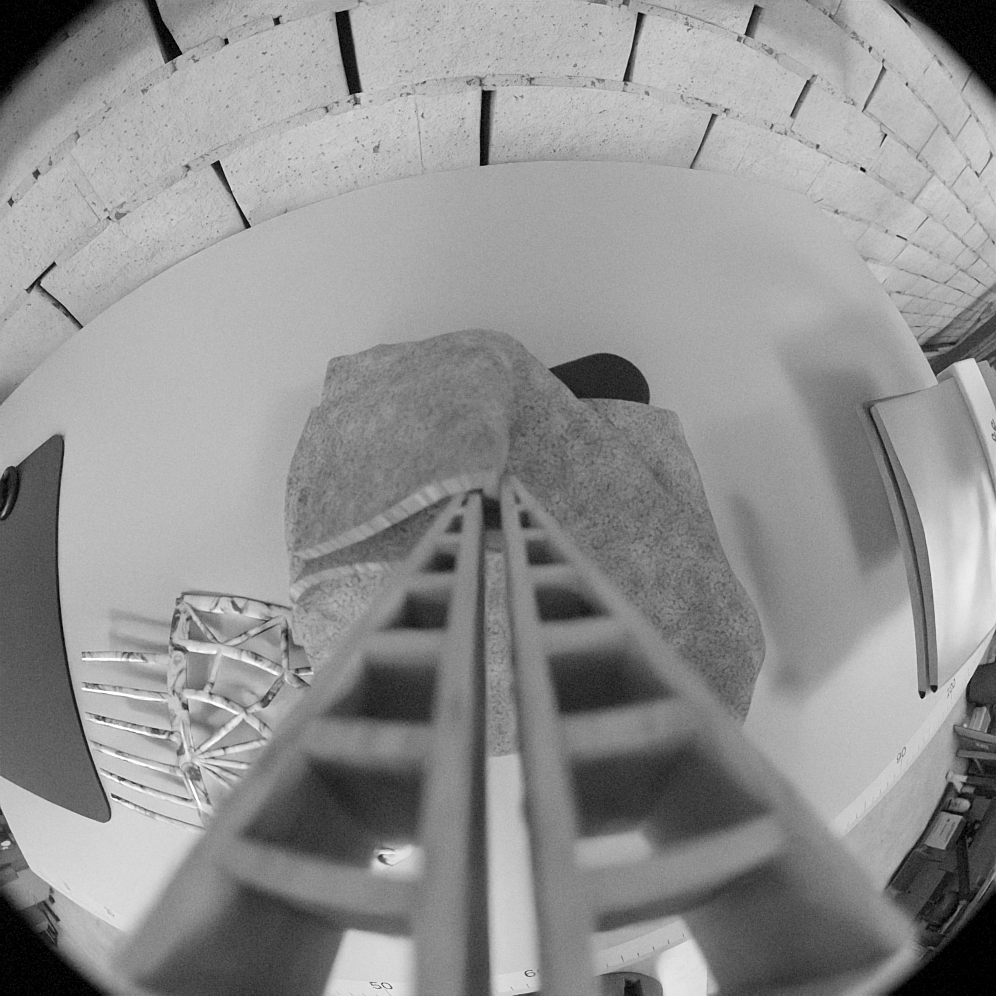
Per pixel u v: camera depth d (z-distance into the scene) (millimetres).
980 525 104
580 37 173
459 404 110
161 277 233
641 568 160
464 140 277
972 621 94
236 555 175
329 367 158
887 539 188
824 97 181
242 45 106
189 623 156
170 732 126
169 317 218
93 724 135
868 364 230
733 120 258
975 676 837
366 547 110
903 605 174
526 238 237
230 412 196
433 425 112
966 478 112
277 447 191
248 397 199
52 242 145
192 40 77
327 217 244
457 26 154
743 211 274
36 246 132
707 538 158
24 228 104
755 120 251
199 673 156
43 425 192
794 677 164
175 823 112
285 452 190
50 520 167
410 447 114
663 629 154
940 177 213
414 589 52
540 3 137
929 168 208
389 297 219
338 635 139
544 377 159
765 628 172
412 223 240
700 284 234
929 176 228
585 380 177
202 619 164
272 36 111
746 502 191
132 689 130
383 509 99
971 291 635
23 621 142
